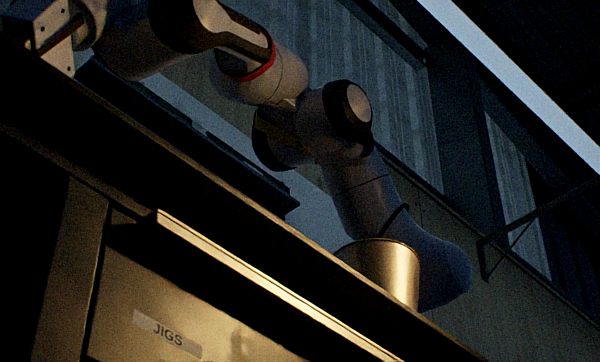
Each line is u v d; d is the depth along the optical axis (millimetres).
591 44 4606
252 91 1502
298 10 3753
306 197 2554
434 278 1633
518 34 4640
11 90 912
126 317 892
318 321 1061
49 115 936
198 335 954
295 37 3621
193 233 970
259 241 1080
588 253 4950
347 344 1118
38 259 869
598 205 5043
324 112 1574
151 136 963
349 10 4113
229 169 2310
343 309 1170
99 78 2097
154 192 1006
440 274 1631
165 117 2183
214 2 1300
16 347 807
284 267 1115
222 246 1049
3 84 907
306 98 1602
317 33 3782
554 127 2885
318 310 1070
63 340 820
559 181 4703
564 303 3671
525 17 4580
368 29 4189
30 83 906
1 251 1010
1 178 1000
